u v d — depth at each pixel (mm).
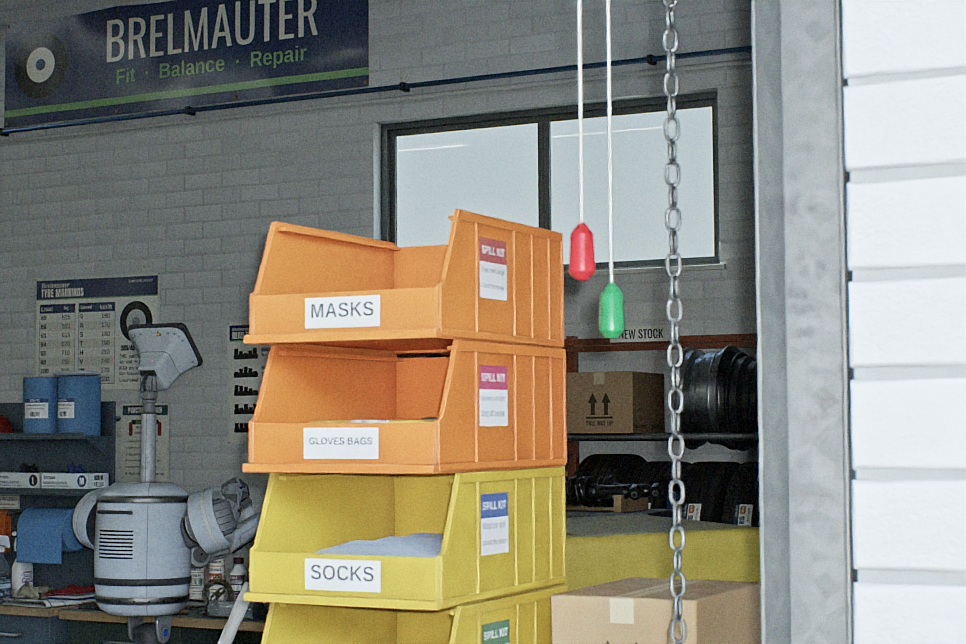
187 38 9153
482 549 2410
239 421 8879
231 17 9030
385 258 2787
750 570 4702
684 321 7792
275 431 2421
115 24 9388
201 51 9106
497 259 2480
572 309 8051
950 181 1462
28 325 9576
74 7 9540
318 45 8768
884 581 1476
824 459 1579
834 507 1573
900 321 1476
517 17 8263
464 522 2366
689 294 7788
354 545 2457
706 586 2590
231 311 8944
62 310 9460
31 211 9608
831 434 1577
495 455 2450
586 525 4993
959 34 1464
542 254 2618
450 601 2314
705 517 7019
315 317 2403
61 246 9496
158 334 5909
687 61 7848
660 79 7905
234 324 8924
